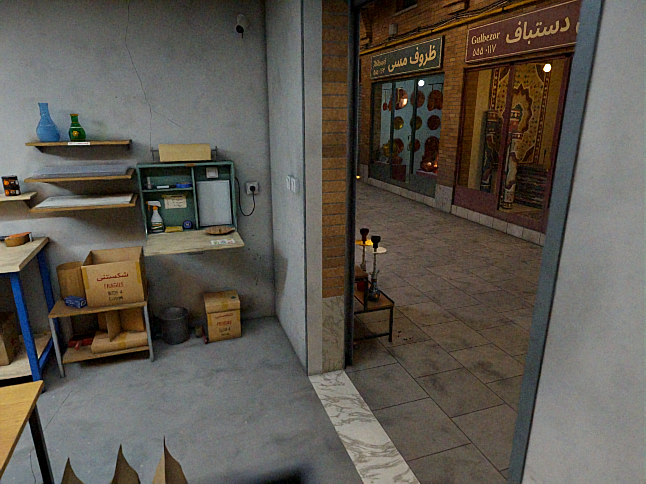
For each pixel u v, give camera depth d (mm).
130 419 2420
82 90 2766
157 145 3001
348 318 2868
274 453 2177
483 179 7214
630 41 670
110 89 2815
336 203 2540
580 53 749
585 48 739
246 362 2973
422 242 5733
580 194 779
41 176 2617
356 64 2381
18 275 2431
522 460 982
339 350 2840
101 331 3041
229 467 2091
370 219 6977
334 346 2818
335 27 2259
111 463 2116
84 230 2998
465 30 6571
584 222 777
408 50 8065
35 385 1648
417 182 8376
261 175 3301
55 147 2803
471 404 2543
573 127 775
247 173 3261
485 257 5136
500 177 6218
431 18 7375
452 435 2298
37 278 2983
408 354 3071
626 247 708
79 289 2904
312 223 2524
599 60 721
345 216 2583
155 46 2832
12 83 2636
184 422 2396
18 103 2674
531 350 923
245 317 3587
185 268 3306
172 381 2763
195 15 2858
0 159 2723
